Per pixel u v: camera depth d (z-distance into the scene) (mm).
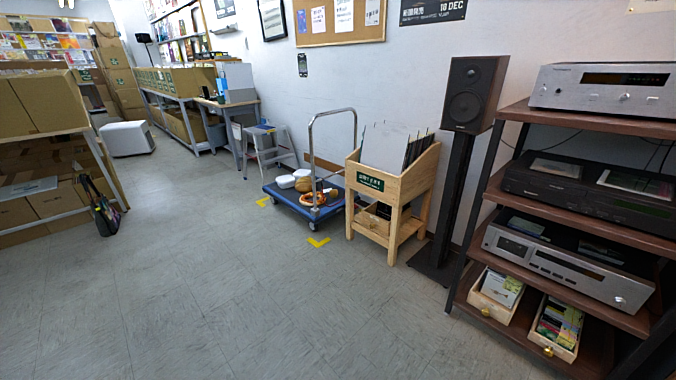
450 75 996
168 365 1062
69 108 1700
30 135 1611
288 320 1231
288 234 1837
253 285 1429
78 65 6421
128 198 2395
